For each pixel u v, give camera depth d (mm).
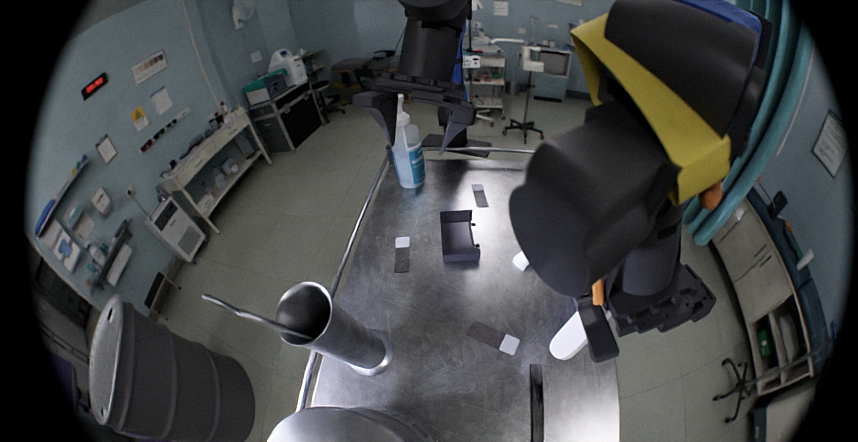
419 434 170
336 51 3036
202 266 1430
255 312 1174
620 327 114
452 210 477
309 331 203
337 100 3763
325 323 233
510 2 2290
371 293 365
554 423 207
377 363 272
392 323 329
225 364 776
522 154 2094
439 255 407
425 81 187
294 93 2268
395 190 533
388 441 126
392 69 2802
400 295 361
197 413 393
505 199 488
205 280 1330
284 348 1031
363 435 127
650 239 101
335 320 173
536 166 78
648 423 562
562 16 2279
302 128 2568
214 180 1914
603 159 65
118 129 546
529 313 323
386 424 149
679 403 553
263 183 2174
